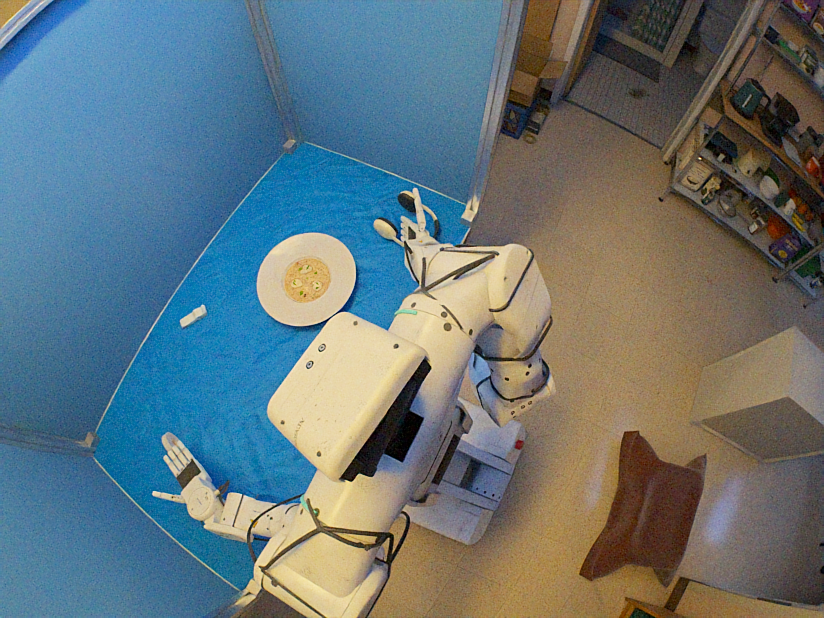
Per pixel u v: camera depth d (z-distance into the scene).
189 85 0.819
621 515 1.496
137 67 0.641
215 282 1.180
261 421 1.026
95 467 0.922
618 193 2.283
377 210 1.265
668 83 2.828
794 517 1.439
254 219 1.263
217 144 1.042
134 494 0.931
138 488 0.939
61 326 0.759
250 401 1.046
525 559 1.555
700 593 1.202
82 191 0.678
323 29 0.851
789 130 1.416
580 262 2.098
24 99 0.409
